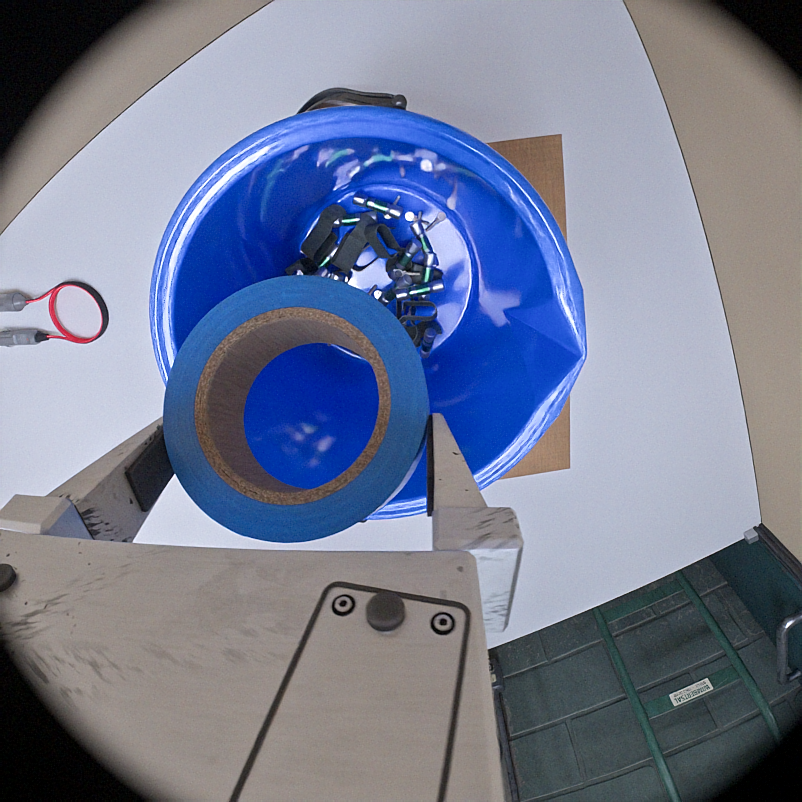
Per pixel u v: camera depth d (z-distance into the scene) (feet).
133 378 1.783
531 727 4.138
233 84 1.341
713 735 3.228
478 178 0.769
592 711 3.975
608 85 1.401
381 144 0.770
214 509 0.411
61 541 0.240
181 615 0.204
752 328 1.650
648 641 4.255
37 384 1.763
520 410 1.021
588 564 2.415
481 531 0.283
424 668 0.186
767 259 1.362
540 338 1.064
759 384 1.789
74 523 0.304
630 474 2.148
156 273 0.771
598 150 1.499
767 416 1.838
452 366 1.549
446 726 0.164
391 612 0.205
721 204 1.452
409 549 2.285
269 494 0.412
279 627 0.202
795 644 2.846
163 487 0.427
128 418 1.864
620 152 1.503
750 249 1.425
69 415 1.840
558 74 1.383
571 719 4.008
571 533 2.300
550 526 2.268
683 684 3.729
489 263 1.349
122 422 1.871
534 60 1.361
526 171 1.512
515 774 3.814
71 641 0.184
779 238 1.253
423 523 2.212
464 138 0.706
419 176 1.110
